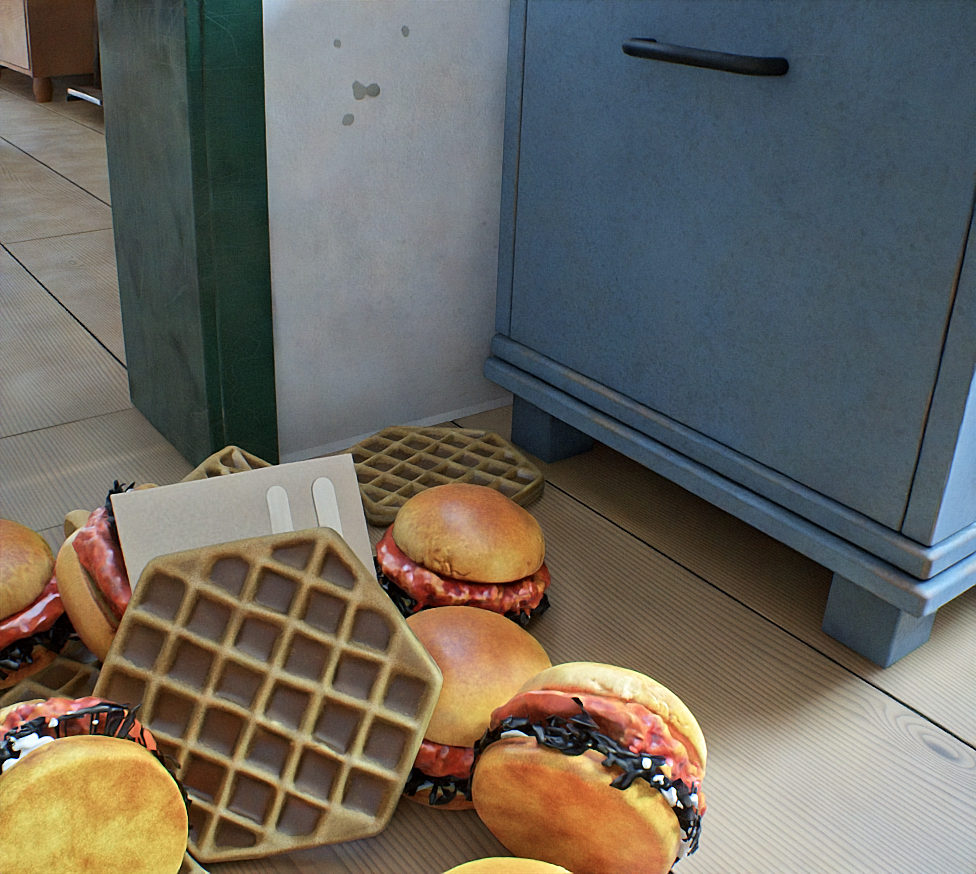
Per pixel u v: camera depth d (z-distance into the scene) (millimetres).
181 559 556
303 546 562
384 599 555
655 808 472
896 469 658
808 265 679
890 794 608
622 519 904
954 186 581
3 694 654
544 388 926
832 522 703
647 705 503
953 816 591
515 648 595
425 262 983
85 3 3033
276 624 555
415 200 951
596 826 487
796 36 643
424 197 955
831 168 646
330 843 535
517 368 964
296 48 825
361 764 540
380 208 931
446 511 704
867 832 579
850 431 682
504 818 518
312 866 545
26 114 2869
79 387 1113
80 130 2621
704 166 731
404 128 915
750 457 762
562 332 903
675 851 486
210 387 877
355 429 1006
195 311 858
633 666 717
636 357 835
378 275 957
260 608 554
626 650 734
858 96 618
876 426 664
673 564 840
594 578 817
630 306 827
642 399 840
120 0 853
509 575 694
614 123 793
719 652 735
